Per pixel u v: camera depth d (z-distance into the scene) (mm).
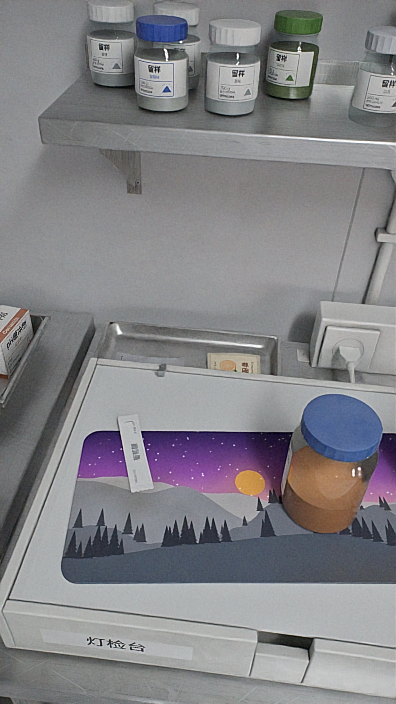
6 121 841
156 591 541
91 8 659
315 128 616
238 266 960
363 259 926
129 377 775
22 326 898
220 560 564
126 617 519
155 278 994
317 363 933
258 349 966
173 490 628
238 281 979
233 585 549
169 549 572
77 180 889
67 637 542
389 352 902
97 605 529
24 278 1025
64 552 565
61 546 574
